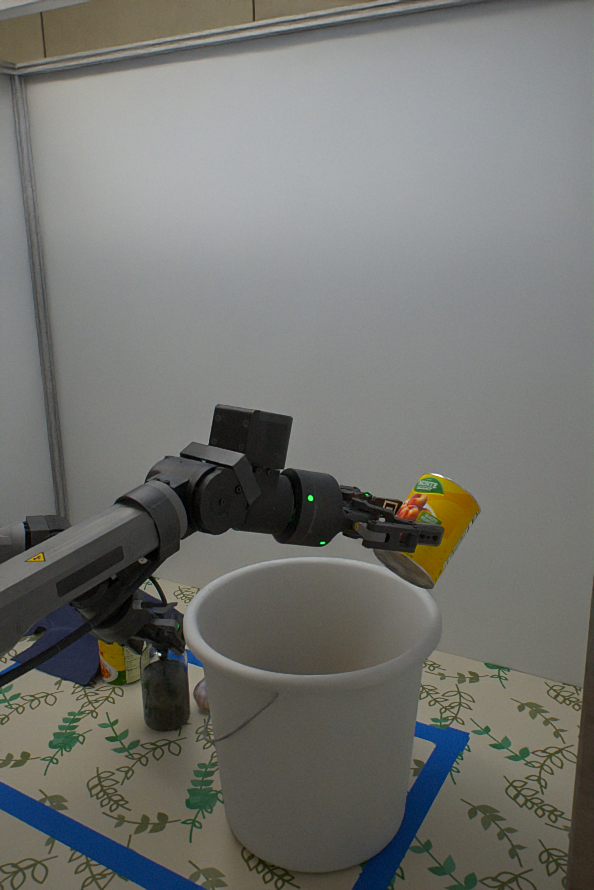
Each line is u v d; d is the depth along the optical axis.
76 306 1.545
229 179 1.300
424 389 1.215
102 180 1.436
